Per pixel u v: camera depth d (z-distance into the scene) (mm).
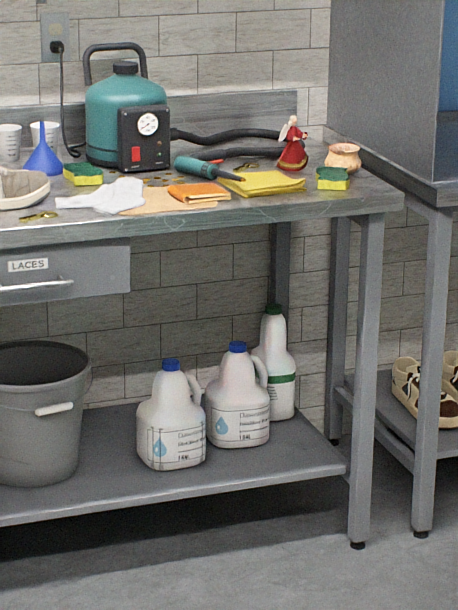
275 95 3718
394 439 3716
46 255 3012
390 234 3991
